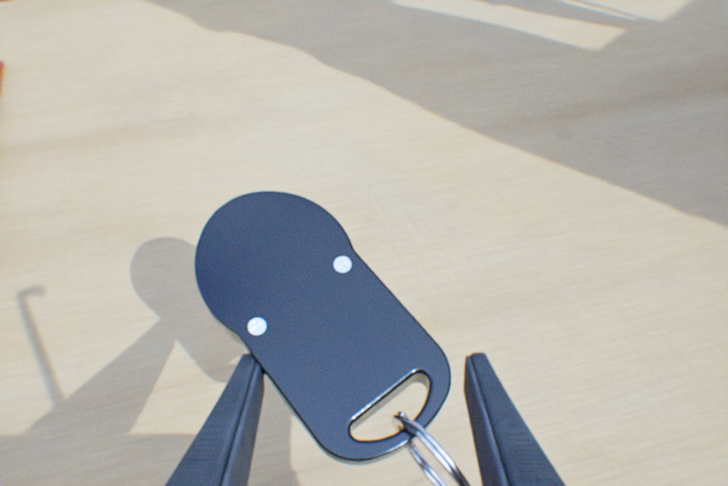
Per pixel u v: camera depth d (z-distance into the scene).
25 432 0.282
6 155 0.430
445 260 0.352
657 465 0.265
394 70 0.502
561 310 0.326
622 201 0.385
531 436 0.139
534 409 0.285
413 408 0.287
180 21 0.571
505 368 0.301
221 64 0.514
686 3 0.578
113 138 0.442
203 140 0.439
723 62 0.502
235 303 0.172
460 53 0.520
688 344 0.309
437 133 0.439
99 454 0.273
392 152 0.425
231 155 0.426
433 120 0.451
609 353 0.306
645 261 0.349
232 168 0.415
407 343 0.168
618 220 0.373
